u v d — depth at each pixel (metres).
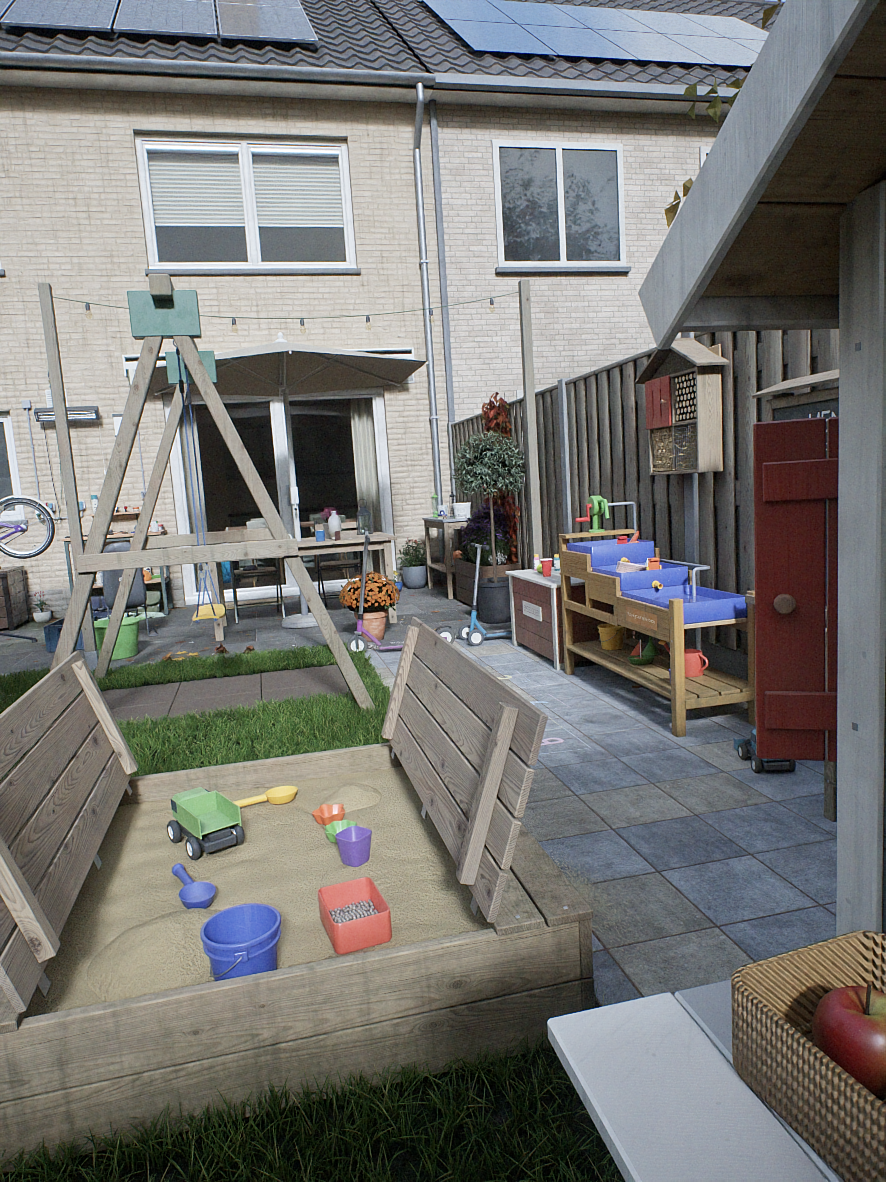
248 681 4.932
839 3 0.571
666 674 3.767
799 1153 0.482
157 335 3.574
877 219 0.763
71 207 8.005
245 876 2.007
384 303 8.821
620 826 2.571
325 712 3.940
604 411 5.121
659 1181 0.470
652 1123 0.512
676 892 2.147
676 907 2.073
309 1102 1.484
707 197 0.749
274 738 3.655
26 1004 1.343
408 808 2.360
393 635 6.199
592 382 5.257
